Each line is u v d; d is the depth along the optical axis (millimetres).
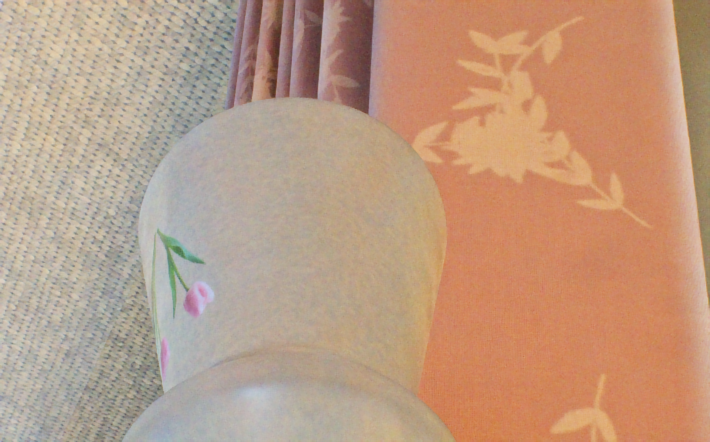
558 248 533
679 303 527
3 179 1929
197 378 267
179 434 261
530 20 602
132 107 1822
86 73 1778
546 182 551
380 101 579
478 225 537
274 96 846
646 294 527
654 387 503
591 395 497
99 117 1836
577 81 585
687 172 565
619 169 560
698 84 668
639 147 569
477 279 522
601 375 503
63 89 1800
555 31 600
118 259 2055
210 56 1753
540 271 526
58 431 2405
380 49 597
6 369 2270
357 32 691
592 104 578
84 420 2378
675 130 577
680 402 502
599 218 544
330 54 685
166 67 1768
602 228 542
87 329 2185
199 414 260
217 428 259
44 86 1796
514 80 581
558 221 541
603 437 488
